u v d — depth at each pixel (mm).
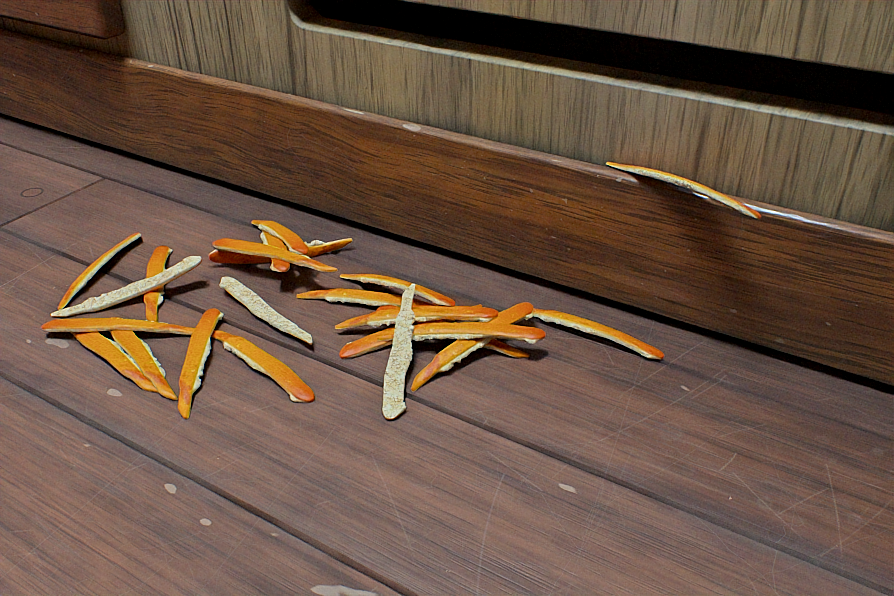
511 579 242
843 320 302
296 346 337
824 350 312
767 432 291
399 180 386
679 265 328
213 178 463
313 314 356
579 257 352
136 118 471
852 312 299
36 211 440
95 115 491
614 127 323
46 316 358
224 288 365
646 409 302
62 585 242
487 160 353
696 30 288
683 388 312
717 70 509
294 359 330
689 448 285
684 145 311
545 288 370
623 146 325
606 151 330
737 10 278
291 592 239
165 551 252
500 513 262
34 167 486
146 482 276
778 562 245
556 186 341
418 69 360
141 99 460
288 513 264
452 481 274
